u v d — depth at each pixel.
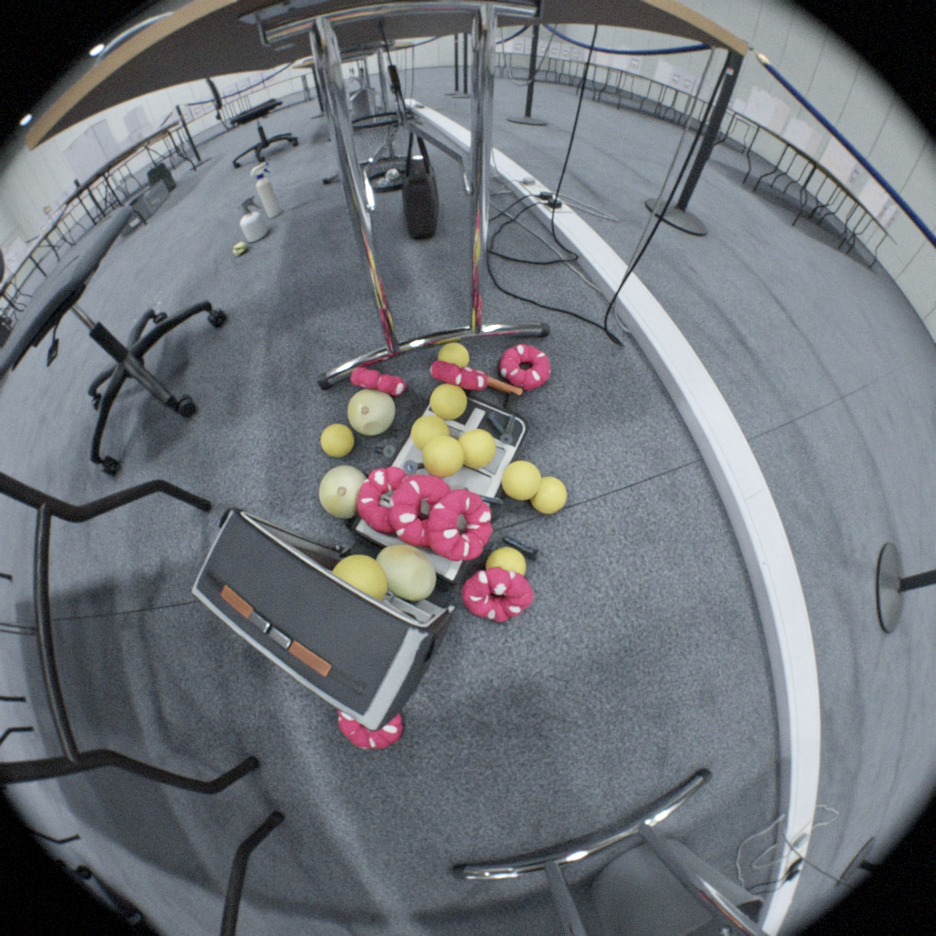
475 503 0.493
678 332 0.719
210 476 0.618
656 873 0.227
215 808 0.334
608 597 0.541
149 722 0.393
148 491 0.410
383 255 0.880
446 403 0.562
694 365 0.680
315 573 0.235
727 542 0.570
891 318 1.242
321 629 0.216
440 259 0.865
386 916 0.252
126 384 0.735
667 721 0.446
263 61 0.316
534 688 0.485
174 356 0.761
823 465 0.638
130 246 1.262
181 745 0.388
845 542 0.551
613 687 0.480
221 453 0.639
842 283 1.190
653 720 0.450
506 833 0.371
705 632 0.506
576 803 0.393
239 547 0.237
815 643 0.463
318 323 0.773
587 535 0.582
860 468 0.636
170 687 0.439
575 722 0.459
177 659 0.467
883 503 0.587
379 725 0.205
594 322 0.766
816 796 0.260
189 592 0.524
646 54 0.548
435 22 0.302
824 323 0.911
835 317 0.958
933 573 0.281
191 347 0.769
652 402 0.689
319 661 0.204
